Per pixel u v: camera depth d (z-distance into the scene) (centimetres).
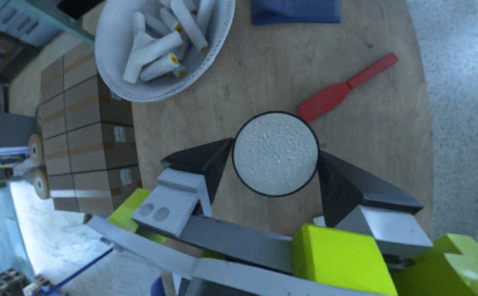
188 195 5.9
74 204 81.4
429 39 83.1
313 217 26.6
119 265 160.9
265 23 25.9
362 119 23.8
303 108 25.1
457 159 84.3
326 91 24.1
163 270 35.0
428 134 21.4
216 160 7.9
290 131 9.0
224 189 30.0
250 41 26.9
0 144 100.2
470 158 81.6
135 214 5.1
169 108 31.4
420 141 21.8
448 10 77.4
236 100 28.2
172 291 35.0
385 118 22.9
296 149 9.0
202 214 6.9
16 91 201.6
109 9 24.3
